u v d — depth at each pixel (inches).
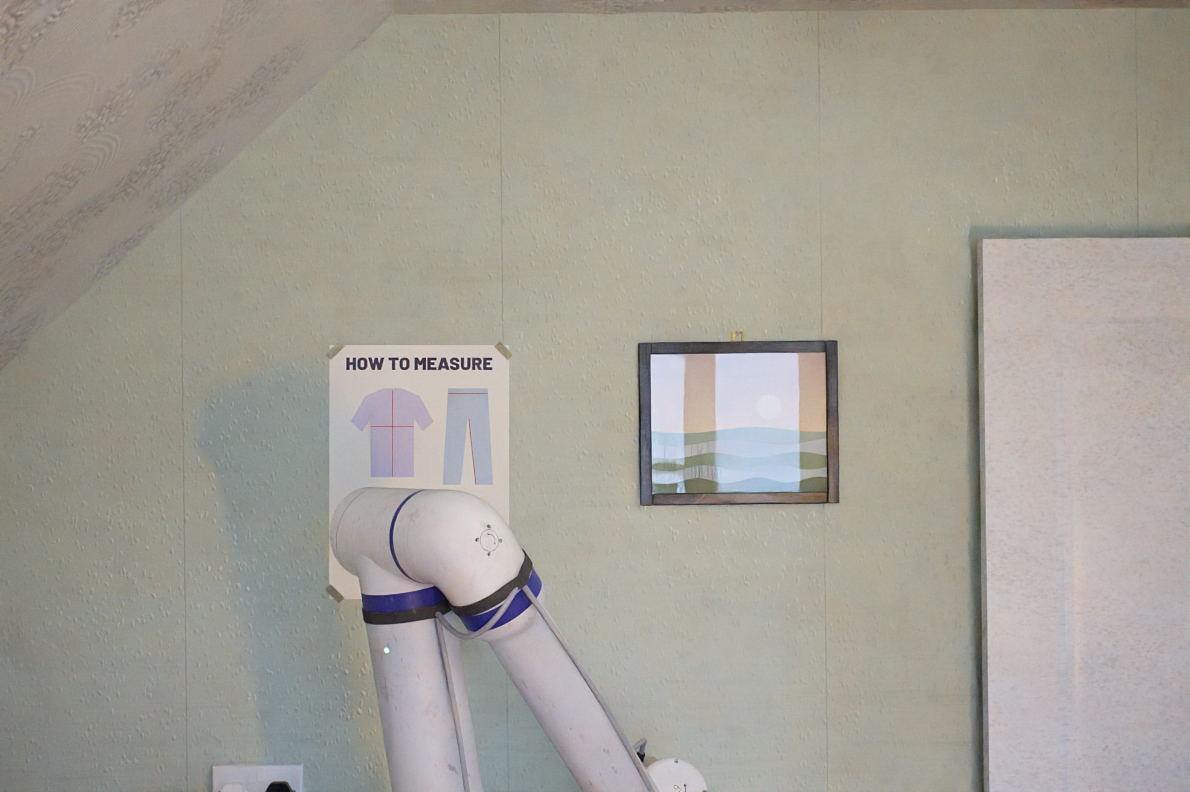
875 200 147.94
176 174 137.49
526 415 147.45
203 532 147.02
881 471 147.90
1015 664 142.83
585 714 113.71
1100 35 148.26
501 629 110.57
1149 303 143.36
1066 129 148.20
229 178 147.11
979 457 148.03
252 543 147.08
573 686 113.18
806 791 147.76
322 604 147.16
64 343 146.87
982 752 147.99
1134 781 143.30
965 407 148.02
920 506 147.95
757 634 147.72
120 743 146.88
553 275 147.51
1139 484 143.38
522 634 111.35
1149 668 143.38
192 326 147.04
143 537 146.94
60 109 105.81
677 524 147.63
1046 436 142.98
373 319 147.27
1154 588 143.41
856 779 147.82
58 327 146.87
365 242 147.27
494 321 147.43
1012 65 148.14
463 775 112.77
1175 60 148.35
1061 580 143.13
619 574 147.55
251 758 147.05
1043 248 143.00
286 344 147.16
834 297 147.87
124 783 146.88
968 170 148.06
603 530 147.53
